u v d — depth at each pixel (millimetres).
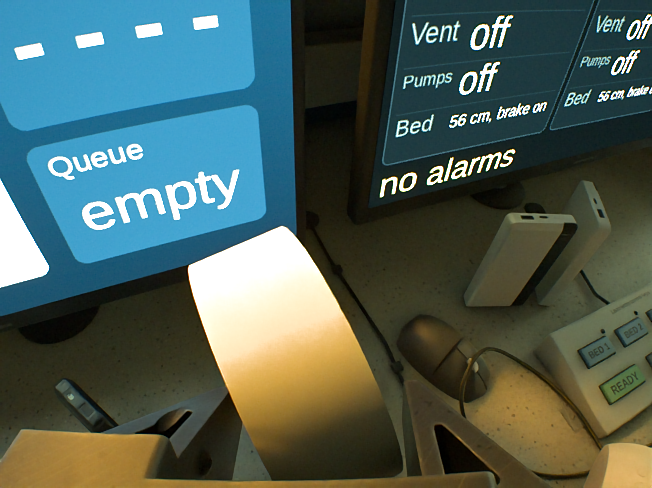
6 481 65
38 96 217
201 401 108
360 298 500
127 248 307
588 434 405
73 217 273
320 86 628
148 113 250
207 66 246
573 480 375
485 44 312
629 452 304
